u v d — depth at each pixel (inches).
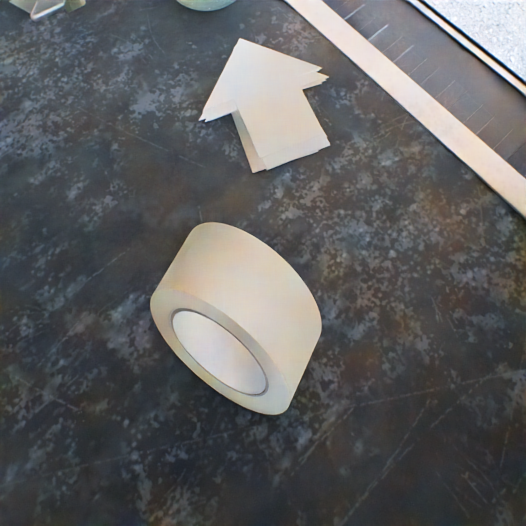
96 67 24.38
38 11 18.76
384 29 34.58
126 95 23.68
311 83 23.96
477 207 21.34
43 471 16.87
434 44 34.05
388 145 22.64
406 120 23.24
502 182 21.78
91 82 23.98
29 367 18.31
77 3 19.13
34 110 23.24
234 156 22.29
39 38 25.14
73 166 21.98
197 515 16.37
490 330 19.09
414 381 18.25
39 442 17.25
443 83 32.61
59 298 19.43
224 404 17.84
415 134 22.91
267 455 17.16
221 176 21.85
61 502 16.49
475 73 33.00
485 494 16.73
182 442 17.30
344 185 21.72
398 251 20.43
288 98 23.50
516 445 17.38
